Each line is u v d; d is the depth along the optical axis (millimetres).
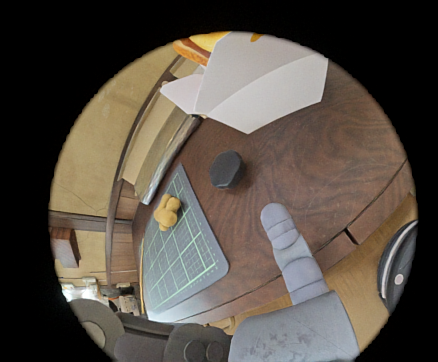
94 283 661
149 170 275
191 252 191
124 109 201
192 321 186
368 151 71
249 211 141
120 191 363
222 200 166
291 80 72
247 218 141
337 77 78
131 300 976
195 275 181
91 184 279
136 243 422
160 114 233
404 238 297
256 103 100
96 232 411
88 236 393
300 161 111
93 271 565
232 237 151
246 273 134
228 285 147
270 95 91
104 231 432
